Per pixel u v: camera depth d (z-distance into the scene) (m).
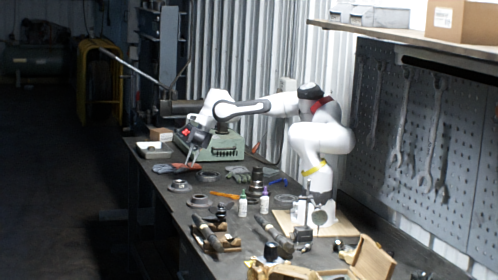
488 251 1.956
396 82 2.437
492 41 1.806
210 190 3.124
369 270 2.055
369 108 2.629
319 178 2.536
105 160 6.744
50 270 4.135
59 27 11.197
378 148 2.570
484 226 1.975
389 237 2.501
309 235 2.417
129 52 7.588
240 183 3.258
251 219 2.651
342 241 2.353
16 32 10.994
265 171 3.416
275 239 2.307
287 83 3.373
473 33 1.785
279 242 2.276
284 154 3.598
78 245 4.565
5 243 4.496
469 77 1.769
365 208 2.673
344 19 2.408
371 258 2.063
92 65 8.328
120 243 4.654
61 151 6.987
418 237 2.417
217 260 2.239
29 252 4.381
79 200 5.494
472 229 2.030
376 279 2.001
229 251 2.309
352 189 2.895
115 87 8.745
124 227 4.962
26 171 6.202
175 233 4.788
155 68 4.629
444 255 2.265
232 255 2.288
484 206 1.975
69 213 5.176
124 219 5.112
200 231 2.418
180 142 3.815
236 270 2.168
